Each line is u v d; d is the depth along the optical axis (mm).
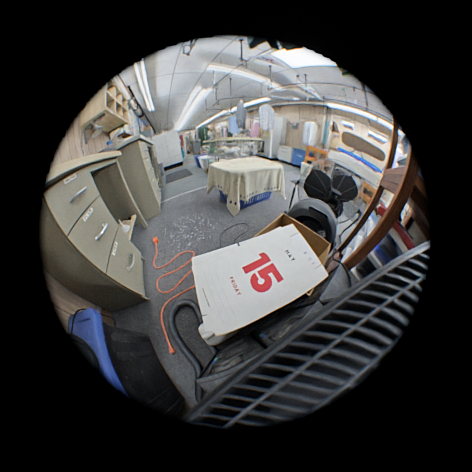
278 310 458
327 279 276
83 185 128
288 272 304
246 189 817
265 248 368
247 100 2144
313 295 272
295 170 2437
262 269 323
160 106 1441
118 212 730
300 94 564
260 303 260
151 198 906
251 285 296
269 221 938
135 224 936
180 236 832
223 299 277
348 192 527
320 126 1587
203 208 1096
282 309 450
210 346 314
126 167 564
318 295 233
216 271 333
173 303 478
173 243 781
